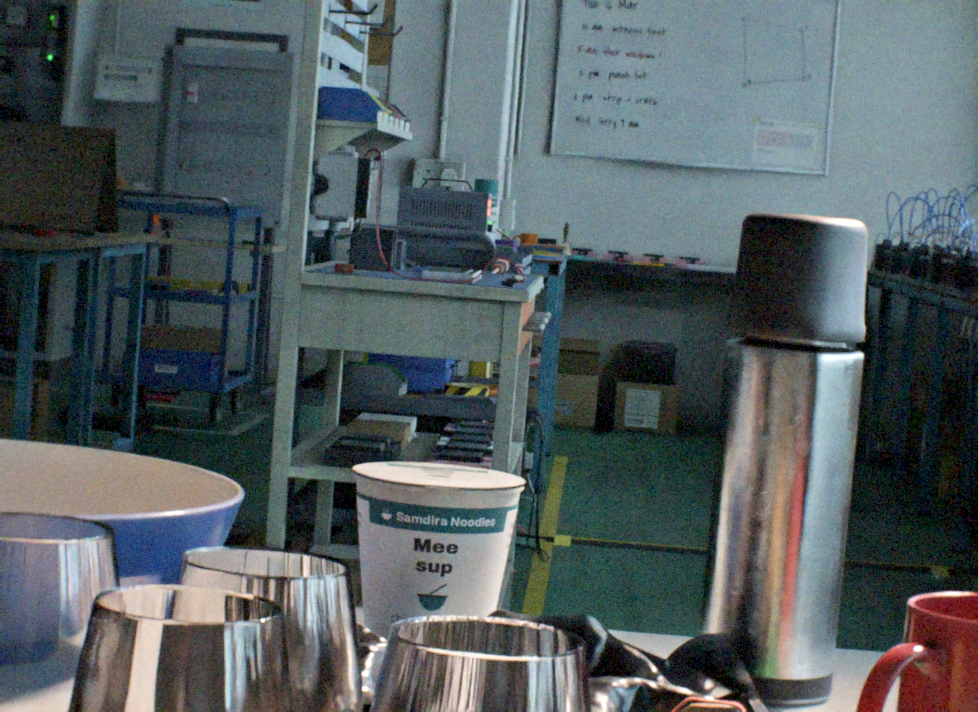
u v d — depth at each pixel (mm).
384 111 4757
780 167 10462
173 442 8348
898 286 9004
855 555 6850
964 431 6582
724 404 1224
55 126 6281
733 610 1211
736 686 1165
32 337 5665
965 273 7521
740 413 1209
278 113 10214
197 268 10654
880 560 6783
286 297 4582
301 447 4950
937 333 7876
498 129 6512
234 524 6503
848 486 1219
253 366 10668
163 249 10306
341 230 5406
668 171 10504
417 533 1225
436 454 4746
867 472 9200
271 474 4607
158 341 9208
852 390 1209
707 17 10438
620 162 10514
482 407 5605
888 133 10436
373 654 1020
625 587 5963
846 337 1201
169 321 10677
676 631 5389
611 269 10048
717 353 10544
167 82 10233
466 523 1226
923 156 10434
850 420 1211
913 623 980
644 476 8476
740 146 10466
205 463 7820
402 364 6031
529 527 6362
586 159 10522
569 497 7704
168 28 10591
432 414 5612
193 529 1117
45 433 6261
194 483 1264
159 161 10257
